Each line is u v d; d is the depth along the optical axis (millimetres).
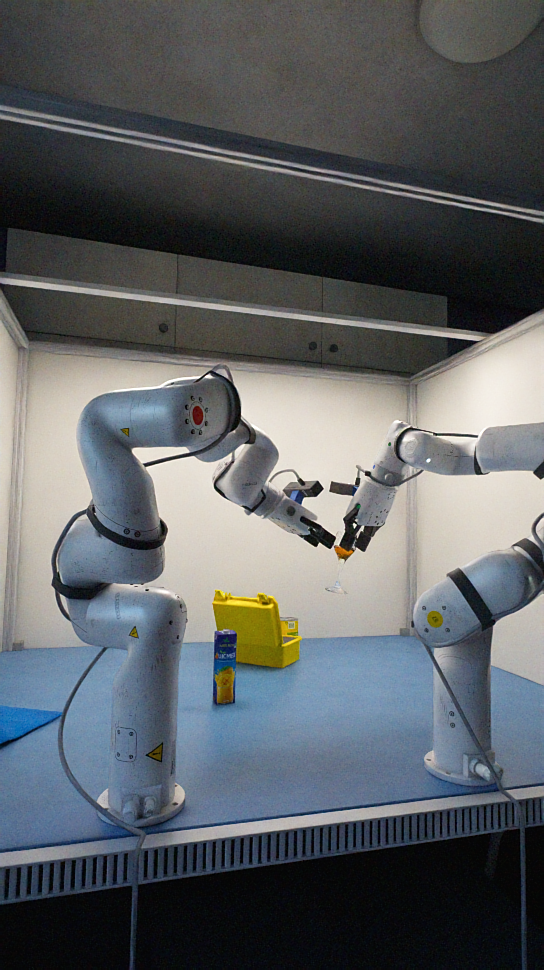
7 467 1699
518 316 3327
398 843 790
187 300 1462
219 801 814
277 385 2043
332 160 873
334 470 2079
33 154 2016
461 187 936
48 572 1795
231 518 1964
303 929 1236
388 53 1557
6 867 658
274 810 791
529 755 1002
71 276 2003
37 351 1826
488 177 2098
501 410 1662
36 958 1288
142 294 1432
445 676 921
